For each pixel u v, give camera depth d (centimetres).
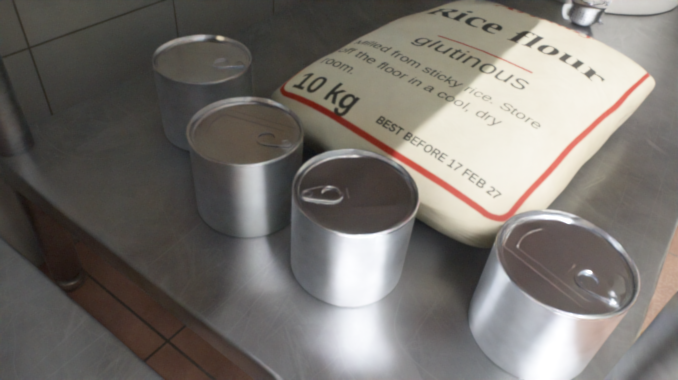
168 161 56.7
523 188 46.4
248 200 46.1
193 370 63.9
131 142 58.5
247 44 77.2
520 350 39.0
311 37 80.4
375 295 44.4
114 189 52.9
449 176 46.9
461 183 46.4
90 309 69.0
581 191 58.6
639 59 84.0
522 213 41.8
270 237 49.9
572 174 52.8
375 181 44.0
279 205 48.2
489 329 40.7
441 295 46.5
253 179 44.6
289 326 42.9
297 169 48.0
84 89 66.5
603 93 57.6
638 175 61.6
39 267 73.2
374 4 91.3
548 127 50.4
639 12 96.7
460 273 48.5
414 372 40.8
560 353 37.8
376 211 41.3
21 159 55.0
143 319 68.5
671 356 18.9
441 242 51.2
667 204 58.2
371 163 45.6
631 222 55.5
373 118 51.2
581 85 56.3
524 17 67.5
